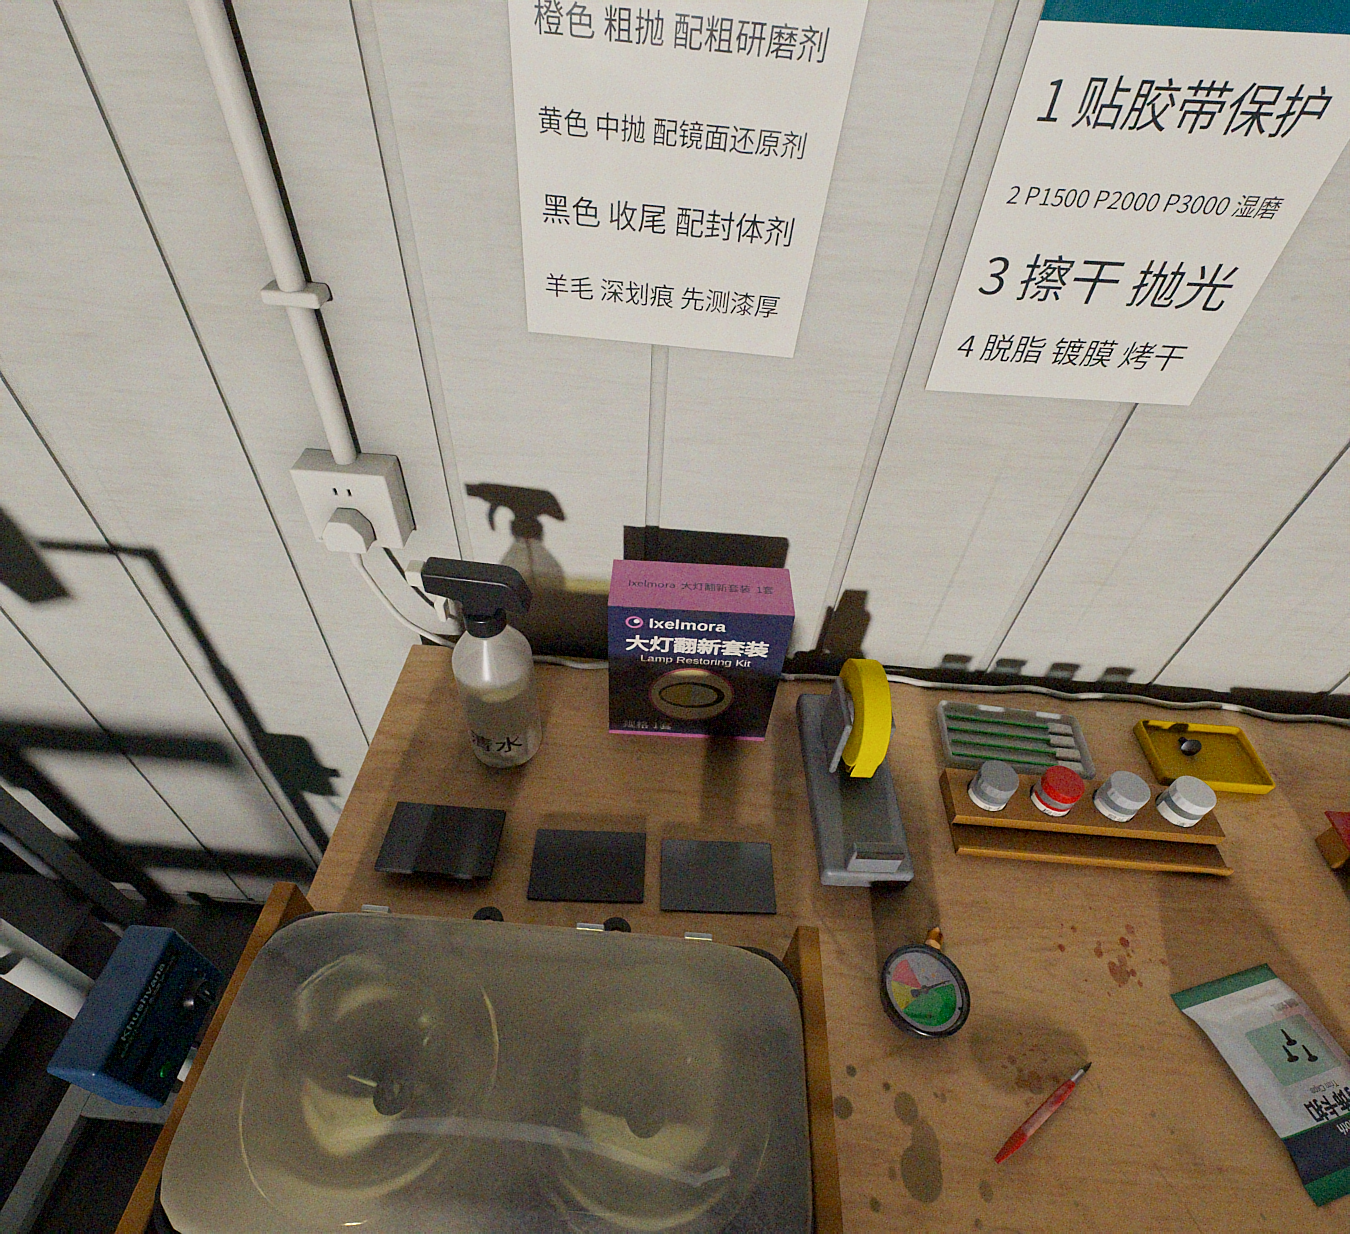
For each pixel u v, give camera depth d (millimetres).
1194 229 498
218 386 639
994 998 592
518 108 473
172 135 500
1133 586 730
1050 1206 499
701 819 693
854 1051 560
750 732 750
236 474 703
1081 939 629
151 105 488
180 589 823
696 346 579
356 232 537
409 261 553
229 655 903
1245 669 803
